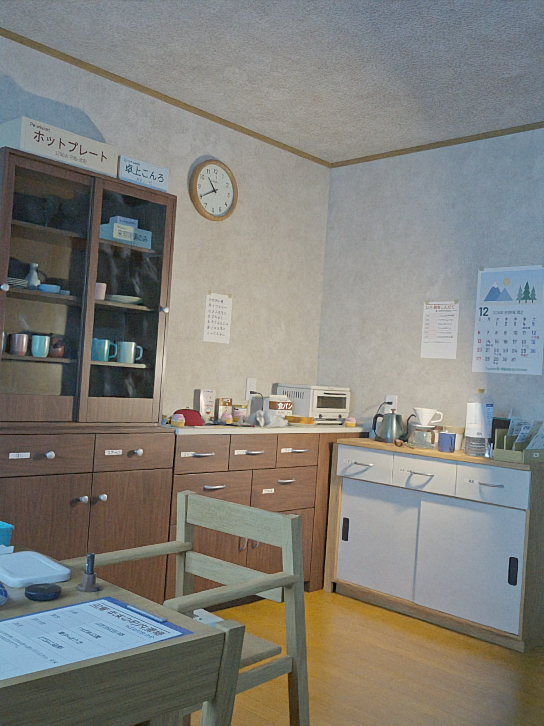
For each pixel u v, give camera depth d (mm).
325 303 4342
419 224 3918
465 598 3238
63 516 2694
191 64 3092
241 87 3303
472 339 3664
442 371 3772
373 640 3105
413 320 3911
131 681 764
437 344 3799
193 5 2593
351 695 2545
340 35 2743
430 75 3040
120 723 763
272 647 1548
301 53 2917
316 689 2575
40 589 1215
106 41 2928
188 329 3628
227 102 3497
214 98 3458
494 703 2559
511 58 2836
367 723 2344
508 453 3131
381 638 3136
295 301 4195
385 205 4080
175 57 3034
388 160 4083
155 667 783
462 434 3592
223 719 859
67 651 988
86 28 2826
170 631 1090
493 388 3571
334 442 3801
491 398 3575
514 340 3508
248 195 3890
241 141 3837
